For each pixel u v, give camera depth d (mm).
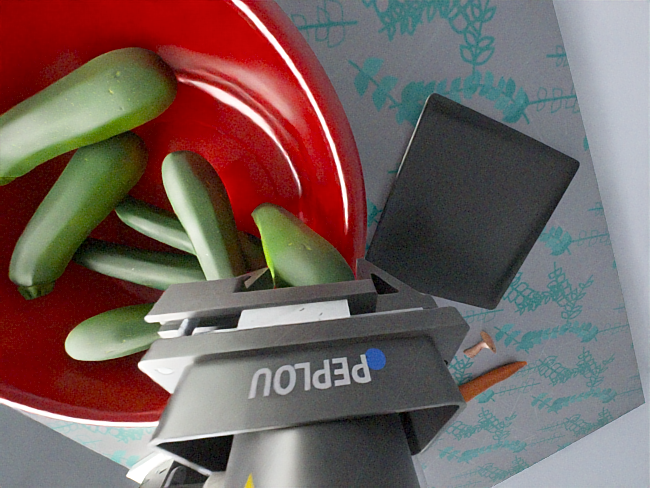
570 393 470
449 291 339
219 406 53
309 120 149
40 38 160
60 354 205
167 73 185
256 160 260
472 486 546
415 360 60
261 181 268
